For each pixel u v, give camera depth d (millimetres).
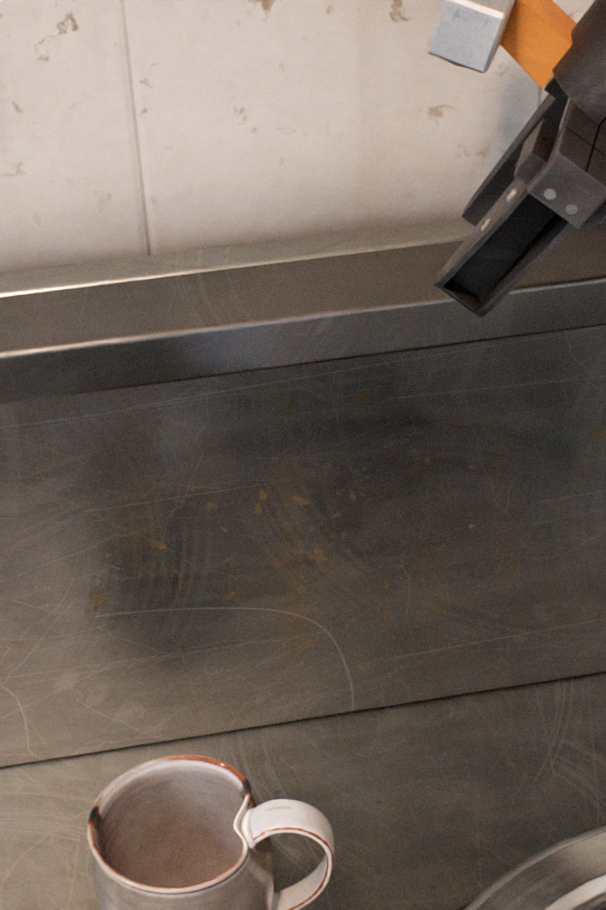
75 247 795
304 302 739
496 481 876
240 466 839
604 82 622
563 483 885
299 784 918
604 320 760
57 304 746
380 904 848
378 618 920
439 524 886
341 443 842
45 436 807
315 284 751
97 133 762
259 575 885
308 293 745
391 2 750
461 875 861
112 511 841
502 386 839
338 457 847
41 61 737
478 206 726
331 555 886
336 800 907
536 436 862
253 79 760
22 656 889
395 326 741
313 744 943
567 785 909
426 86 778
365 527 878
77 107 753
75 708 919
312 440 837
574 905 659
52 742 931
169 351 728
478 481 873
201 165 781
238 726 951
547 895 659
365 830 889
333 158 791
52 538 845
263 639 913
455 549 899
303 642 920
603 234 779
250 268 766
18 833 897
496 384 837
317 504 863
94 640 891
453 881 858
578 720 950
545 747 933
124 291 753
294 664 929
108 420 808
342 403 827
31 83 742
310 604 904
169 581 876
